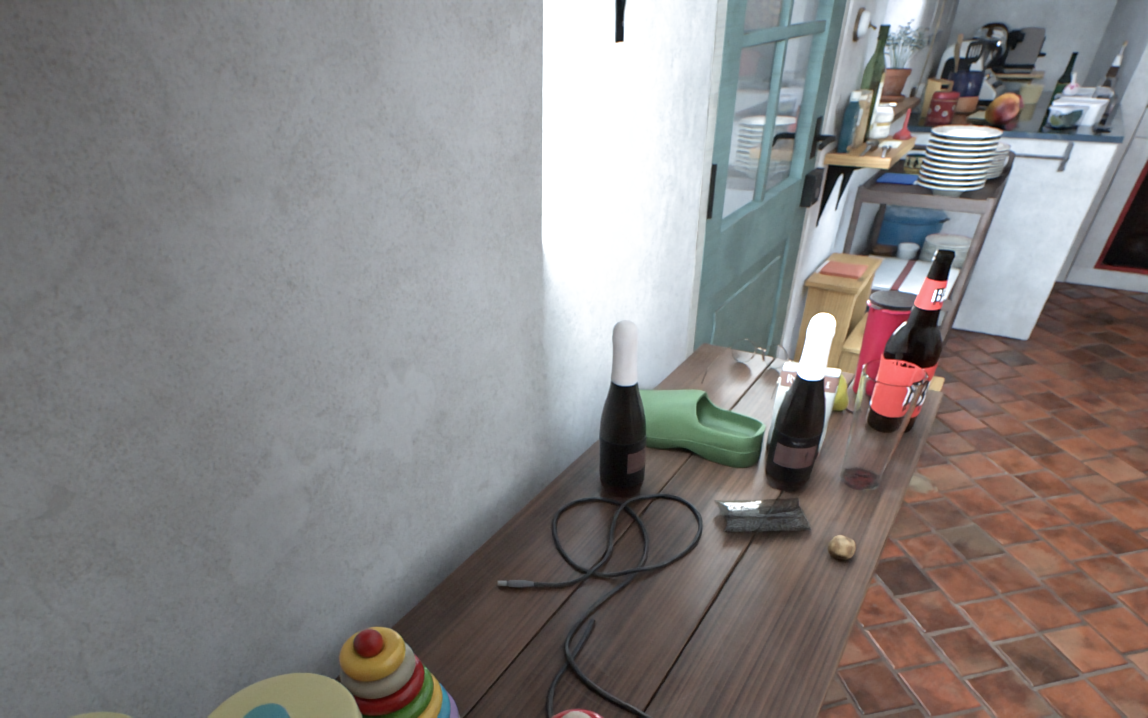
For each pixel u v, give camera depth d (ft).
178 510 1.921
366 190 2.098
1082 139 8.897
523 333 3.110
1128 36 10.839
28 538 1.610
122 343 1.641
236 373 1.930
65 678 1.805
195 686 2.185
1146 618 6.031
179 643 2.076
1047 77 12.251
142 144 1.533
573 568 2.804
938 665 5.683
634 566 2.804
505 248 2.785
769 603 2.616
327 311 2.127
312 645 2.599
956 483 7.724
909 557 6.779
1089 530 7.005
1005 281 10.346
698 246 4.586
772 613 2.574
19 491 1.559
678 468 3.372
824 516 3.034
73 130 1.416
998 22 11.597
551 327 3.300
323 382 2.210
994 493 7.549
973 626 6.036
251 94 1.702
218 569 2.107
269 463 2.135
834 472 3.304
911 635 5.953
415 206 2.291
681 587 2.699
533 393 3.367
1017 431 8.570
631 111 3.256
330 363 2.208
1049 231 9.694
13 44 1.291
